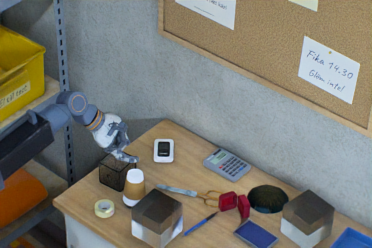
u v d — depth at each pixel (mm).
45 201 3282
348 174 2577
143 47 2905
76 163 3487
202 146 2883
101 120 2475
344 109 2456
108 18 2952
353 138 2500
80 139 3391
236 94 2726
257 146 2773
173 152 2859
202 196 2710
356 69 2363
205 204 2684
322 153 2606
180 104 2917
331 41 2375
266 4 2463
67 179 3586
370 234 2597
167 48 2832
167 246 2553
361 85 2378
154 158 2818
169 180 2761
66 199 2691
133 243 2560
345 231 2565
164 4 2728
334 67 2409
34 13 3208
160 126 2955
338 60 2389
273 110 2655
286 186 2747
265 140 2737
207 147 2880
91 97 3219
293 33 2449
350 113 2449
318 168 2645
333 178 2623
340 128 2515
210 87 2787
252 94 2681
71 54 3177
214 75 2750
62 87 3051
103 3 2932
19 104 2953
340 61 2386
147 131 2936
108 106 3177
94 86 3176
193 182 2756
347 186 2601
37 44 2958
